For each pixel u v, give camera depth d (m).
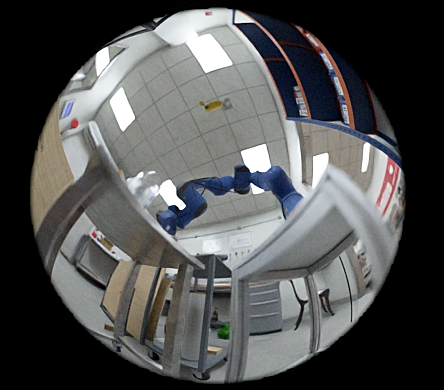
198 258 0.589
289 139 1.875
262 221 3.057
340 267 0.766
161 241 0.281
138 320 0.339
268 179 0.481
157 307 0.539
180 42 0.716
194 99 1.740
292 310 1.048
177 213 0.528
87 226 1.454
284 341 0.284
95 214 0.263
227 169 2.623
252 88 1.527
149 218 0.243
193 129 2.124
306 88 0.430
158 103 1.742
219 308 1.628
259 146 2.239
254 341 0.476
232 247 2.799
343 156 1.924
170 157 2.508
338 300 0.486
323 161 2.176
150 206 3.506
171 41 0.585
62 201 0.063
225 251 2.786
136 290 0.605
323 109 0.490
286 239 0.176
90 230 1.527
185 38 0.618
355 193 0.068
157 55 0.910
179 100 1.741
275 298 1.030
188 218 0.561
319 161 2.202
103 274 1.383
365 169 1.816
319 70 0.246
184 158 2.516
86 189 0.122
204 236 3.479
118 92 1.333
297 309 1.011
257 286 1.271
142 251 0.357
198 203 0.528
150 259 0.400
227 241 3.016
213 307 1.678
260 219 3.141
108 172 0.161
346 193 0.086
